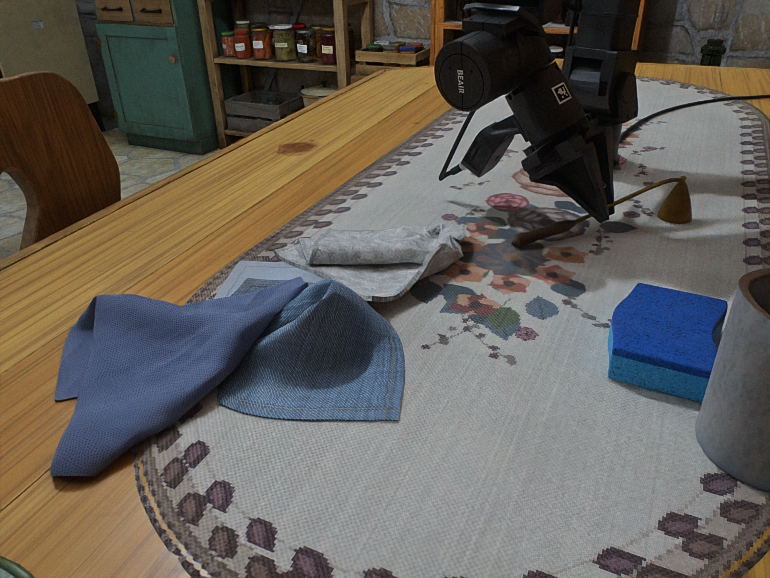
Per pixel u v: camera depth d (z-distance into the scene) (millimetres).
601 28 701
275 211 709
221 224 682
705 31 2458
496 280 559
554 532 329
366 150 889
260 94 3437
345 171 817
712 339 428
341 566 315
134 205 734
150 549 328
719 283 545
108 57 3221
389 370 449
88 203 752
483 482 360
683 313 456
